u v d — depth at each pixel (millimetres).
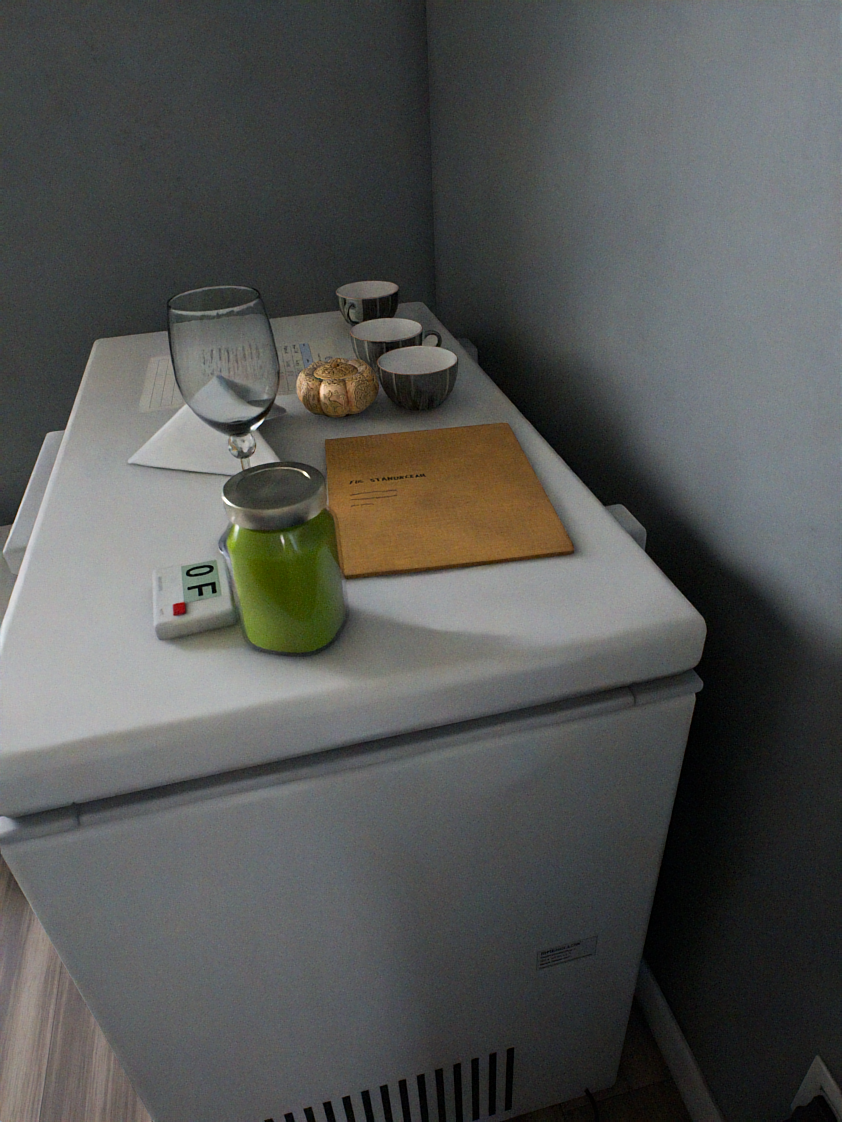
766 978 828
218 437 845
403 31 1423
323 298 1645
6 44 1299
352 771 606
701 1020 1006
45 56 1319
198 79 1388
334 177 1525
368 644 605
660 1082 1100
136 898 621
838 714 642
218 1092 817
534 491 781
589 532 723
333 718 567
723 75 646
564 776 668
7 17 1280
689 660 626
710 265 708
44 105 1355
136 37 1335
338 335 1230
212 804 587
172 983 694
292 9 1366
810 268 586
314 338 1223
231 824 601
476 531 724
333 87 1444
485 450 861
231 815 596
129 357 1188
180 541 742
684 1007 1051
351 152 1509
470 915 750
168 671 589
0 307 1508
